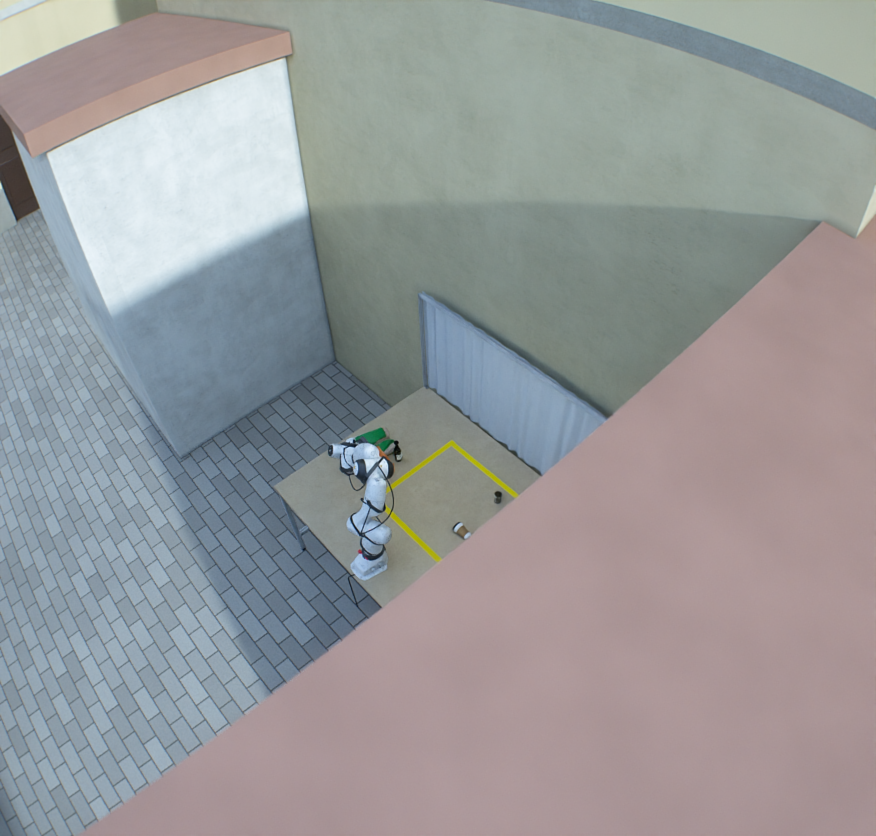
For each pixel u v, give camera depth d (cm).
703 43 177.1
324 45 328.0
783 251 201.8
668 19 180.5
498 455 406.1
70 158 302.1
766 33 158.1
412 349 455.9
